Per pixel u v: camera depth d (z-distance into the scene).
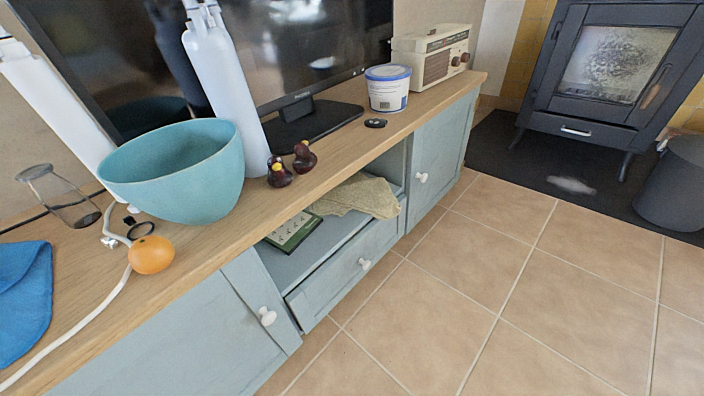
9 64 0.288
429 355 0.699
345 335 0.759
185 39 0.347
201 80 0.381
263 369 0.588
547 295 0.789
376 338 0.745
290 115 0.629
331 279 0.654
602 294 0.774
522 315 0.753
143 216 0.438
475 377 0.652
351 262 0.697
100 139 0.374
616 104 0.989
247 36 0.465
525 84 1.594
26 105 0.448
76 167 0.529
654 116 0.953
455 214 1.080
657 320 0.706
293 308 0.569
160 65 0.393
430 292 0.834
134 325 0.311
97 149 0.372
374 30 0.682
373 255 0.785
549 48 1.054
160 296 0.321
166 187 0.301
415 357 0.699
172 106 0.426
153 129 0.420
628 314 0.725
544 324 0.728
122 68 0.363
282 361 0.630
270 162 0.435
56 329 0.296
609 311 0.736
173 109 0.429
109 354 0.310
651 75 0.888
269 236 0.653
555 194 1.107
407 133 0.605
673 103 0.903
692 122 1.211
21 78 0.298
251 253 0.440
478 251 0.933
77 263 0.371
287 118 0.626
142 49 0.370
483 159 1.349
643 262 0.838
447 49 0.716
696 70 0.830
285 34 0.514
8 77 0.296
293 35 0.527
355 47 0.658
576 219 0.998
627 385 0.608
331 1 0.557
